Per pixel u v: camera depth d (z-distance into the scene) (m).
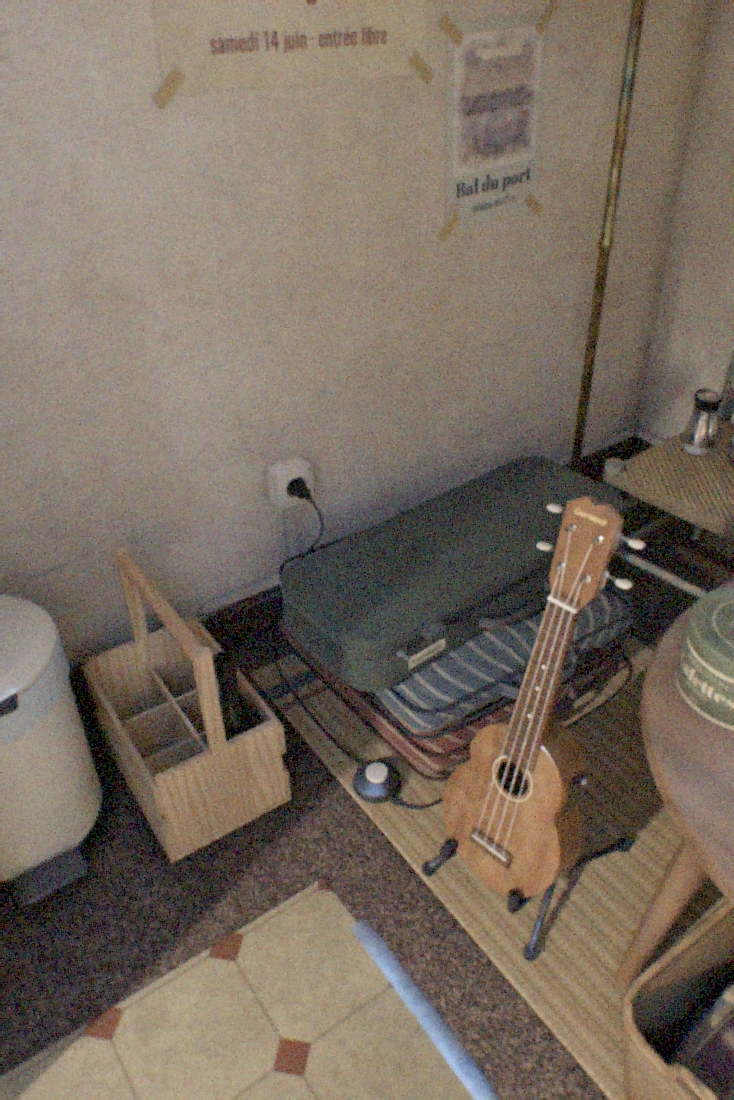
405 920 1.120
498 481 1.483
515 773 1.005
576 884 1.151
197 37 1.064
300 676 1.495
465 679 1.234
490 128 1.383
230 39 1.088
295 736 1.388
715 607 0.808
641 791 1.275
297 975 1.062
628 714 1.403
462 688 1.227
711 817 0.707
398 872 1.178
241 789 1.207
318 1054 0.985
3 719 1.007
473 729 1.286
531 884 1.032
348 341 1.420
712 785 0.734
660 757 0.760
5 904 1.152
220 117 1.128
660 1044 0.965
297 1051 0.988
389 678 1.193
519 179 1.467
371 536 1.352
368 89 1.231
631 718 1.396
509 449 1.793
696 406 1.482
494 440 1.751
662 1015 0.934
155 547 1.390
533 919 1.111
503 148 1.416
